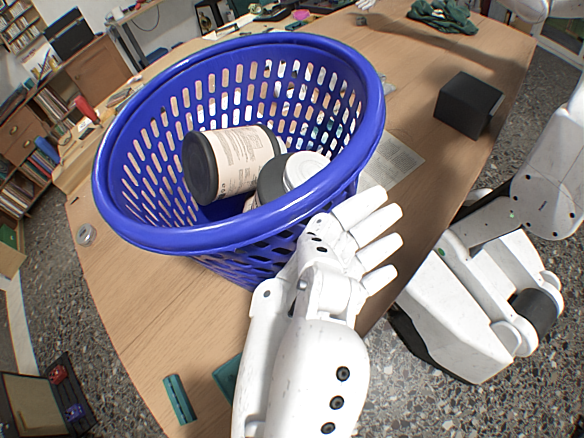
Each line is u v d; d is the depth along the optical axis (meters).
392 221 0.146
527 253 0.683
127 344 0.371
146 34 2.059
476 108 0.400
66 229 1.645
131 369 0.348
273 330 0.098
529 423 0.644
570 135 0.238
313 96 0.571
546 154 0.294
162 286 0.415
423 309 0.709
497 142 1.364
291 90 0.560
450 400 0.806
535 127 1.375
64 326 1.238
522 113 1.455
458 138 0.463
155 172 0.282
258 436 0.064
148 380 0.337
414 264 0.364
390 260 0.374
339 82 0.243
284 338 0.066
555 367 0.724
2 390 0.666
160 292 0.410
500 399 0.745
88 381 1.050
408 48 0.659
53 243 1.607
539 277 0.581
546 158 0.297
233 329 0.363
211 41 0.956
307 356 0.052
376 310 0.343
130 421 0.932
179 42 2.331
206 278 0.410
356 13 0.847
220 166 0.269
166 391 0.326
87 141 0.627
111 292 0.425
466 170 0.425
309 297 0.066
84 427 0.880
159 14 2.008
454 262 0.701
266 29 0.961
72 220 0.545
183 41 2.399
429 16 0.703
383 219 0.143
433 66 0.598
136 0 1.745
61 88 1.725
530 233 1.057
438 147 0.460
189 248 0.140
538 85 1.595
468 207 0.696
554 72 1.678
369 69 0.184
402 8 0.846
